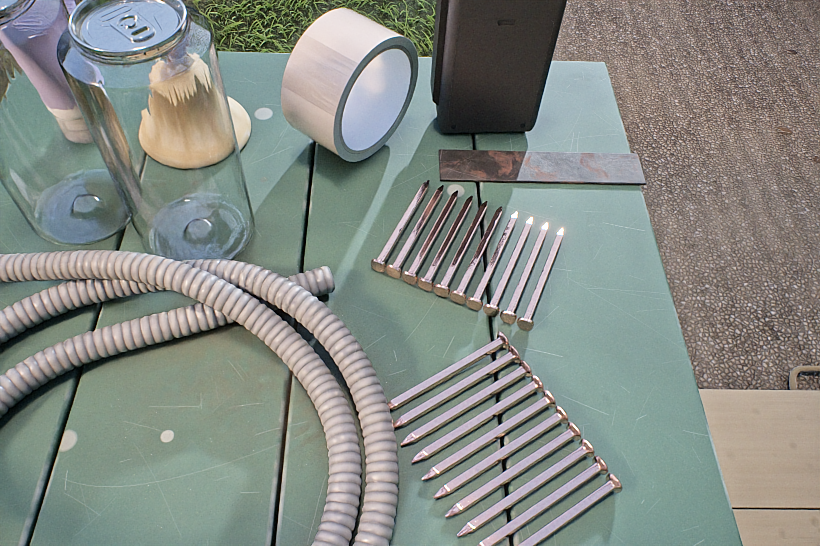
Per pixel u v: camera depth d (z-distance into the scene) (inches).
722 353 42.02
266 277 15.62
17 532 13.52
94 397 15.25
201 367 15.79
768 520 35.03
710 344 42.36
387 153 20.12
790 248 47.16
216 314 15.90
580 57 58.80
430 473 14.35
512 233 18.51
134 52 12.19
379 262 17.23
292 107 18.14
